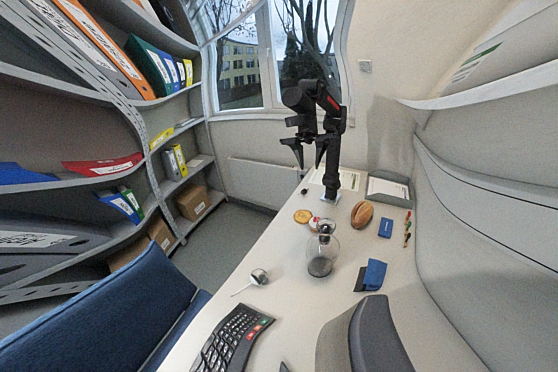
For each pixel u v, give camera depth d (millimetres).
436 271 372
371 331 104
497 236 276
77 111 830
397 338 103
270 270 602
